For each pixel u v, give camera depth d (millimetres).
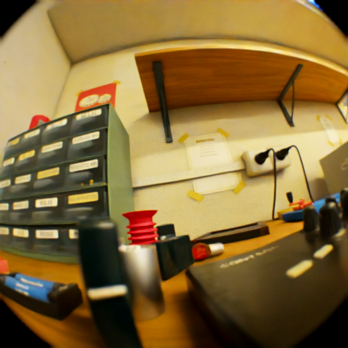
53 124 318
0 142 325
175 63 416
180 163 537
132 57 772
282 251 78
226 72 465
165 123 538
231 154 541
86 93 683
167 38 817
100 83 707
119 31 708
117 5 541
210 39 822
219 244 196
